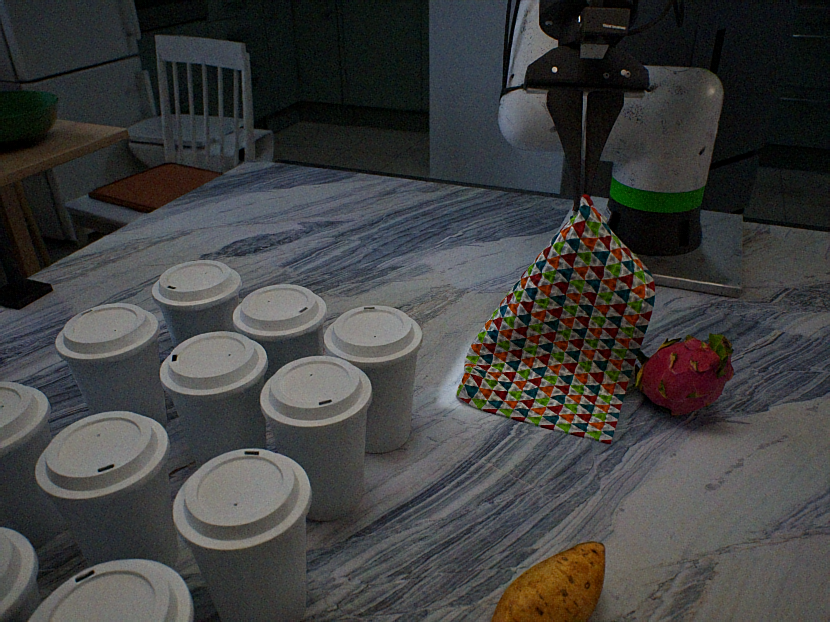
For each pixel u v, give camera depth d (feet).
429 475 2.184
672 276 3.196
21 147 5.424
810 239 3.649
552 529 1.990
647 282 2.339
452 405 2.486
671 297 3.138
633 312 2.348
